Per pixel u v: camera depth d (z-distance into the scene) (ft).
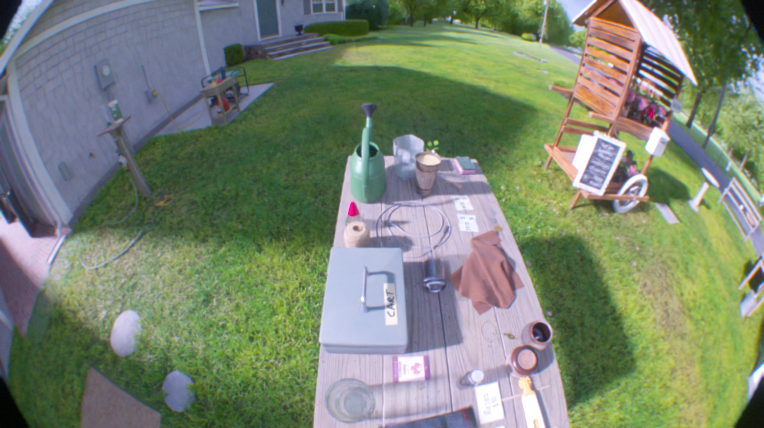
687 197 7.146
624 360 3.084
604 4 3.404
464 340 1.754
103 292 3.869
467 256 2.356
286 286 4.673
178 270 4.768
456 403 1.395
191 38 12.048
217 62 21.861
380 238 2.519
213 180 7.334
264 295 4.493
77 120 5.069
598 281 4.602
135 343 3.231
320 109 11.142
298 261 5.189
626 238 5.557
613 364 3.084
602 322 3.863
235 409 2.881
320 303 4.403
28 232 4.012
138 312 3.788
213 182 7.280
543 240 5.548
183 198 6.610
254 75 18.314
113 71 6.529
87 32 3.769
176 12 9.595
